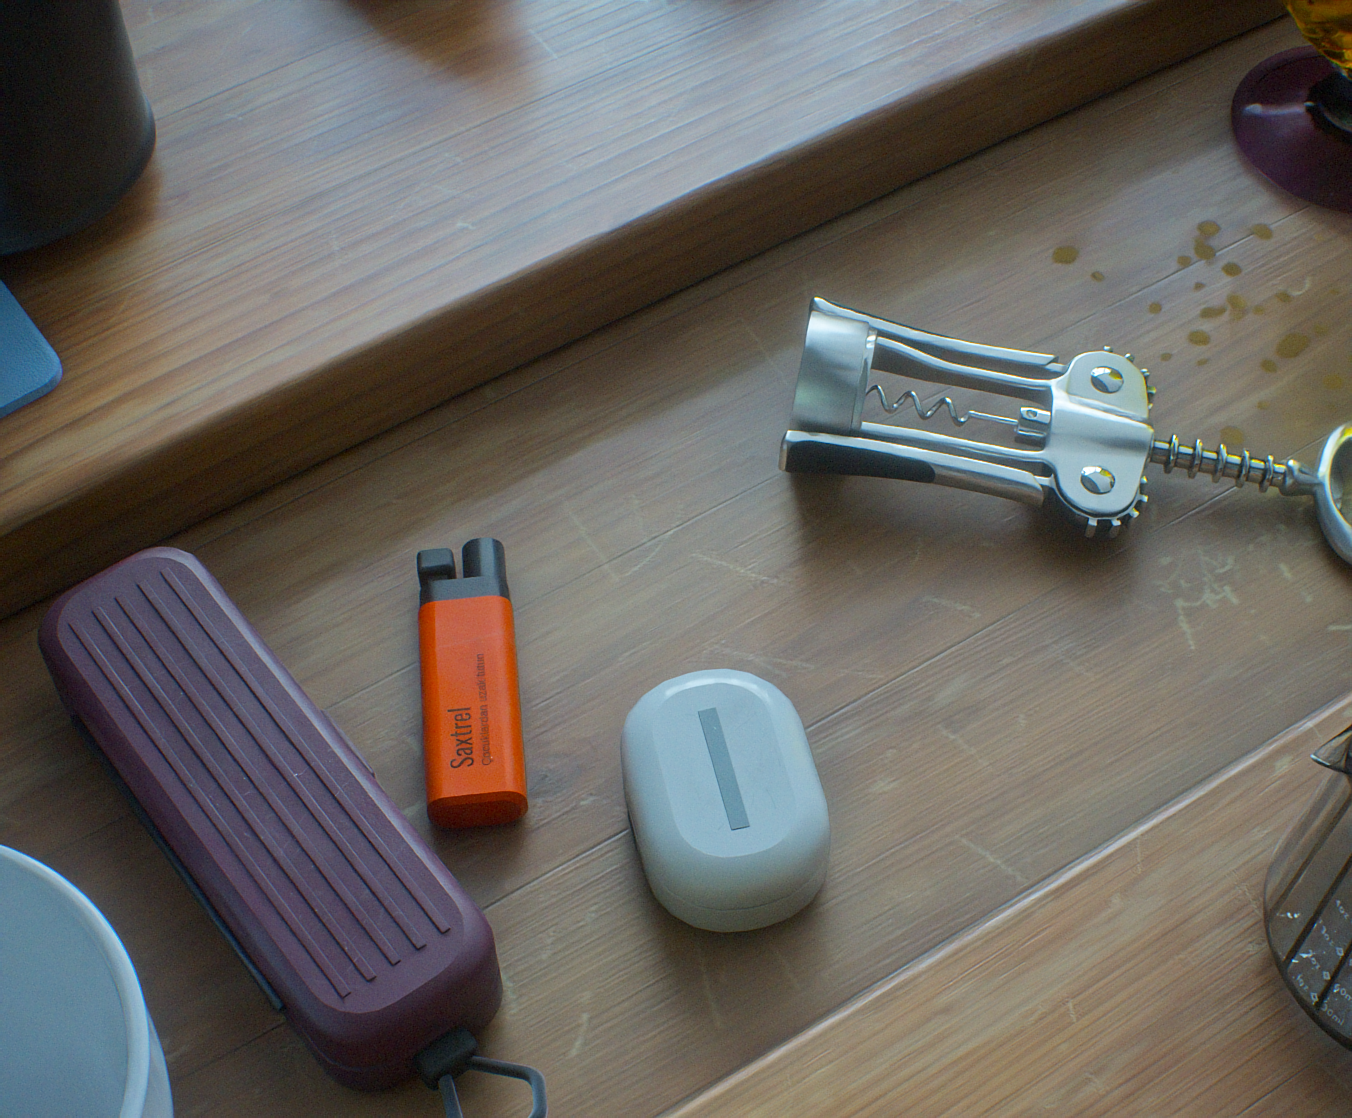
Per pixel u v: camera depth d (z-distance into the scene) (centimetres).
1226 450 61.1
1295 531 61.3
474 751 55.3
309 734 53.5
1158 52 71.3
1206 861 51.1
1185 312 66.1
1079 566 60.5
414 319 60.8
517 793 54.8
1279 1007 48.9
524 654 58.7
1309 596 60.0
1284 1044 48.4
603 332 65.4
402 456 62.6
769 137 65.1
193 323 60.7
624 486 62.0
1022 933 50.0
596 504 61.6
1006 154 70.0
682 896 52.6
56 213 60.6
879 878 54.9
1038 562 60.6
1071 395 61.6
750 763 53.7
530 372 64.5
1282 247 67.7
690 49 67.5
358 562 60.4
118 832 55.4
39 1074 50.2
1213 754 57.0
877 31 68.0
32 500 57.1
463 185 63.9
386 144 64.9
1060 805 56.1
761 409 63.7
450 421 63.4
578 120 65.6
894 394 64.0
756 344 65.1
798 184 65.7
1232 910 50.3
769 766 53.7
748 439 63.0
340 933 50.3
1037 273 66.9
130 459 57.9
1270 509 61.7
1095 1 69.1
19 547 57.4
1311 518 61.5
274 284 61.6
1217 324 65.8
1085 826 55.7
